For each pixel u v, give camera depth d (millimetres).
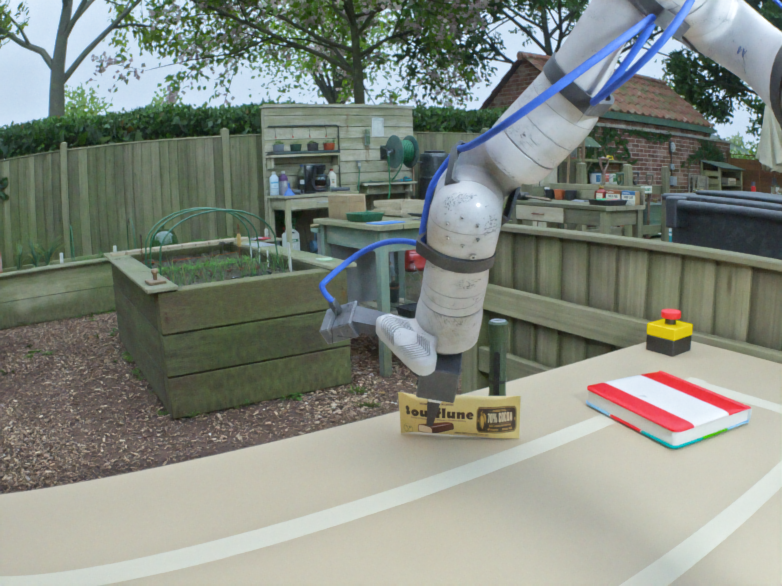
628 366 1102
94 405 3033
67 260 5556
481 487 704
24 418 2815
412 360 685
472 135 7946
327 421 2845
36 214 5421
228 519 642
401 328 714
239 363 2979
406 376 3414
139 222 6022
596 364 1123
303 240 7009
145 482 718
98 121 5782
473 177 611
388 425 892
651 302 1424
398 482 724
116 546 573
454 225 595
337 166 6856
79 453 2458
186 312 2801
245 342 2978
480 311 707
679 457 735
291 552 583
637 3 434
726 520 574
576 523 613
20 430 2643
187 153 6152
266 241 5898
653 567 518
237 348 2962
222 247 4277
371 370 3522
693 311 1320
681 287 1346
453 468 754
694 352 1161
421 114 7851
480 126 8274
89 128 5741
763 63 366
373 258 4123
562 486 693
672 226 1674
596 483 693
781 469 657
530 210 4777
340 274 3183
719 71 12419
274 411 2971
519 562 554
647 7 428
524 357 1833
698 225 1671
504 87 10675
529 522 623
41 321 4934
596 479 702
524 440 823
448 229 600
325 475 745
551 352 1731
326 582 535
